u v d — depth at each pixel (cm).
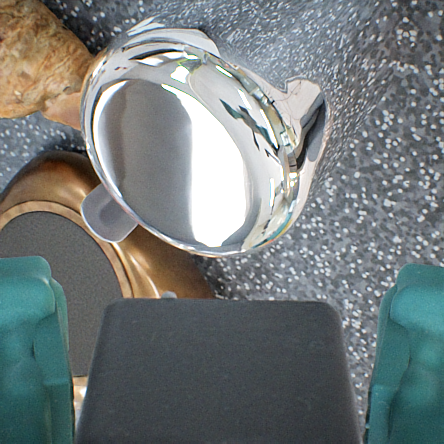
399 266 42.2
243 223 32.3
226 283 47.0
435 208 40.0
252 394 12.8
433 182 39.4
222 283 47.1
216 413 12.4
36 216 45.9
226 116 30.3
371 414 20.0
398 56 36.7
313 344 13.8
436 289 21.7
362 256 42.7
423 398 19.5
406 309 21.7
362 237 42.2
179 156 32.0
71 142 46.7
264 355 13.6
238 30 31.1
